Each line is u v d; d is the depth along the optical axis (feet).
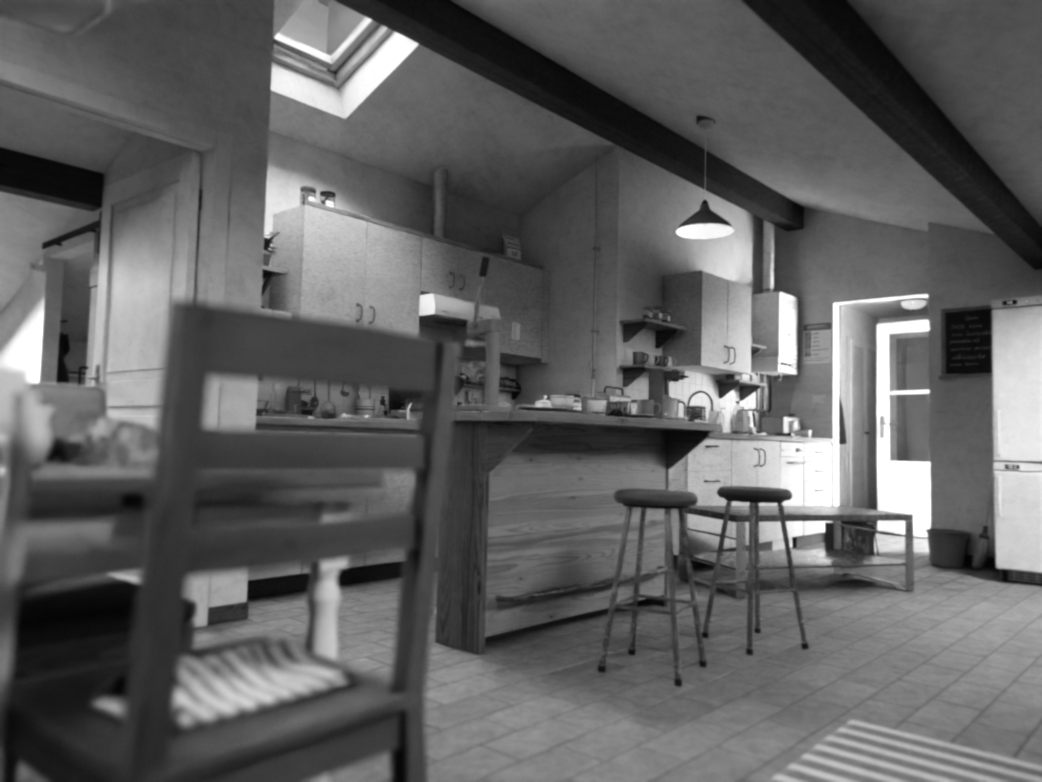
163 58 10.848
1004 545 16.575
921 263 21.662
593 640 10.753
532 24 13.069
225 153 11.435
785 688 8.854
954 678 9.455
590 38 12.841
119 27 10.433
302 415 13.597
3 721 3.046
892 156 14.530
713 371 20.910
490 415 9.905
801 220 23.787
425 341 3.586
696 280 19.305
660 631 11.373
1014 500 16.509
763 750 7.033
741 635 11.269
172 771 2.804
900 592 15.070
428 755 6.724
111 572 3.668
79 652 4.722
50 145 14.306
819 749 7.052
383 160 17.039
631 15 11.084
